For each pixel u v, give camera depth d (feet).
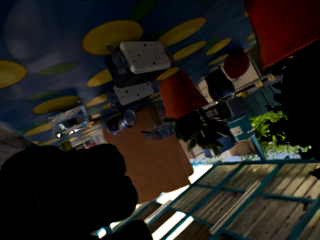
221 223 10.941
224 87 2.422
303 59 0.787
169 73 1.693
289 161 12.404
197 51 1.457
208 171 19.187
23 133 1.364
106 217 0.224
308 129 0.797
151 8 0.681
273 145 63.250
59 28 0.566
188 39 1.132
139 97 1.285
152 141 2.911
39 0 0.452
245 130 8.664
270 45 0.838
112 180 0.193
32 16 0.484
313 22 0.720
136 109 2.804
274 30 0.814
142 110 2.922
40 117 1.215
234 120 8.754
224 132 1.769
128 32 0.758
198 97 1.762
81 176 0.183
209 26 1.095
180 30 0.963
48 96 0.977
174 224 14.796
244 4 0.976
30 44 0.573
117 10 0.608
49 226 0.200
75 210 0.214
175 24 0.878
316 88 0.819
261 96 8.493
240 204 11.549
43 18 0.506
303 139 0.783
